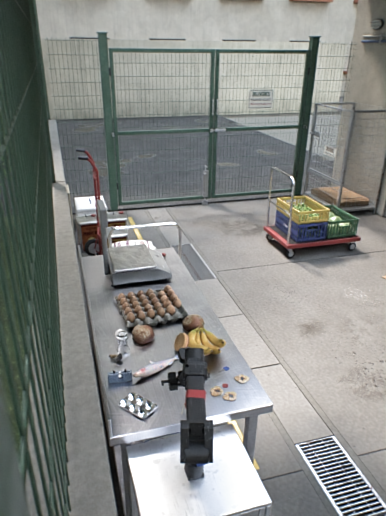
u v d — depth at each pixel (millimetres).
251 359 3282
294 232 4827
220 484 1424
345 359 3291
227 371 1813
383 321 3756
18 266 506
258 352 3358
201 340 1950
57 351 1122
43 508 896
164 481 1432
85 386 1219
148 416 1588
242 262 4765
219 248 5092
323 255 4946
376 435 2645
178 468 1477
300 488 2320
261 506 1365
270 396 2935
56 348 1050
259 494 1393
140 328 1975
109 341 1990
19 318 469
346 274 4534
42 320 743
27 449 395
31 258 691
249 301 4033
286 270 4603
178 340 1925
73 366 1295
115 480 2352
